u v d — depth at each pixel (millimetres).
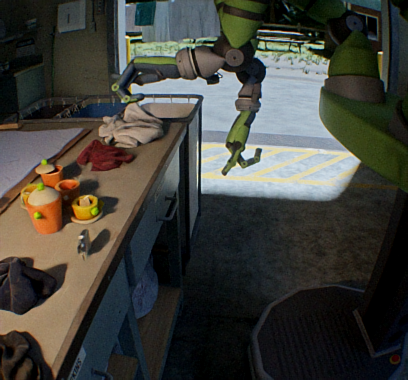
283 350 1052
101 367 548
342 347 1033
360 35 765
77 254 577
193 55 607
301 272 1791
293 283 1718
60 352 386
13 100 3053
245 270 1821
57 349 389
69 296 484
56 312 452
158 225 970
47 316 442
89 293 495
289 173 2861
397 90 3083
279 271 1806
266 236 2090
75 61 3398
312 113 4521
